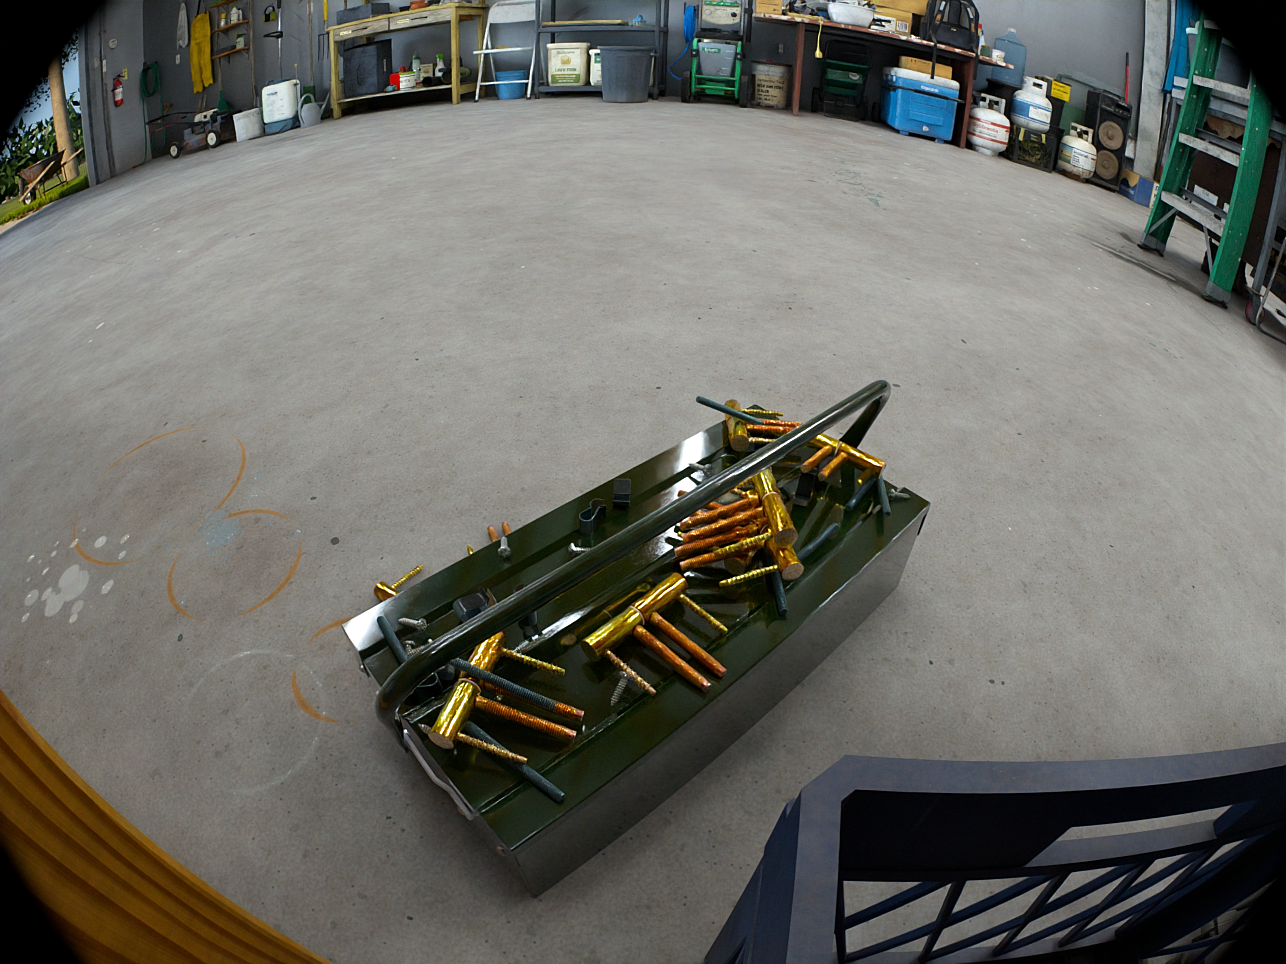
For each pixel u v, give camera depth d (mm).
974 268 1426
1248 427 943
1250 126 1244
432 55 4588
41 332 1177
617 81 3879
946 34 3327
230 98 4873
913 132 3775
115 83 4179
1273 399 1090
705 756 443
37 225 3259
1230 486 769
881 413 852
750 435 593
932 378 942
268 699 475
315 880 361
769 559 476
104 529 616
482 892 374
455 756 352
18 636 467
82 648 478
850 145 2942
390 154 2492
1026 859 189
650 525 368
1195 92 1585
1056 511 703
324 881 361
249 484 695
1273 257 1669
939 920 246
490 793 336
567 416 816
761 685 447
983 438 819
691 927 362
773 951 141
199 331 1055
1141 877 344
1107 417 898
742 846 410
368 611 428
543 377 891
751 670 409
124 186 3578
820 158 2470
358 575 595
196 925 141
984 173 2896
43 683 432
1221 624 547
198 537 620
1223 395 1046
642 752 359
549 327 1016
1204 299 1695
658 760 383
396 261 1287
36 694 420
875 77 4218
